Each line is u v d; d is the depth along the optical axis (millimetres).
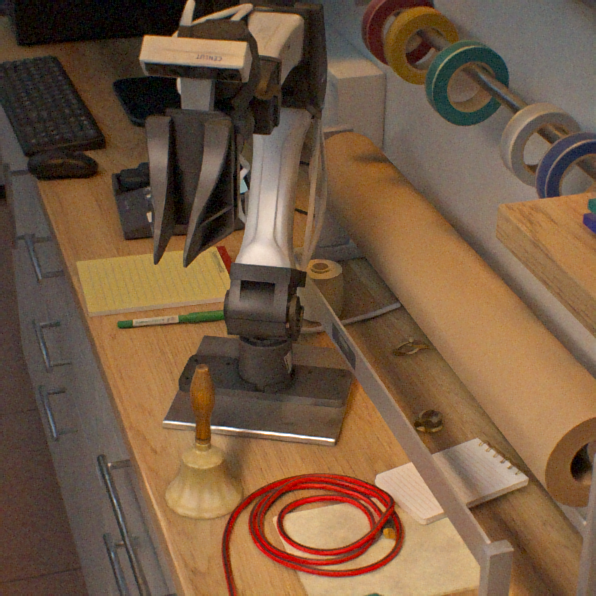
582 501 1279
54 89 2475
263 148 1553
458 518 1276
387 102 1968
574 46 1418
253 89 1246
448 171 1787
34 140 2276
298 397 1606
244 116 1261
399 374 1688
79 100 2441
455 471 1493
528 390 1295
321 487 1479
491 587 1223
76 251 1969
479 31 1636
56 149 2269
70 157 2178
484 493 1459
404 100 1903
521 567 1373
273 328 1550
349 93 1948
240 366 1623
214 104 1248
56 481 3004
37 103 2419
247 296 1548
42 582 2714
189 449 1445
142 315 1809
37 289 2669
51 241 2288
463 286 1453
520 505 1462
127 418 1598
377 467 1519
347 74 1949
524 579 1358
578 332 1498
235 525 1427
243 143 1250
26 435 3156
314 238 1655
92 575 2406
